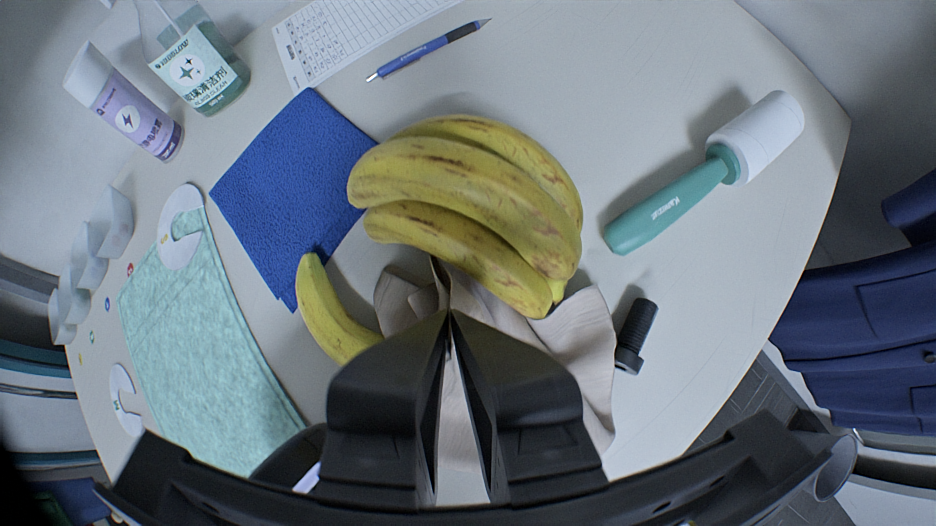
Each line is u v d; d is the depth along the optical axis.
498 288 0.172
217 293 0.207
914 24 0.180
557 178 0.179
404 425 0.053
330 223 0.228
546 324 0.199
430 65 0.304
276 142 0.255
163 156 0.239
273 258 0.216
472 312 0.161
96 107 0.132
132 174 0.240
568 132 0.283
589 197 0.262
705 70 0.323
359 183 0.168
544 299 0.180
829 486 0.513
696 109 0.302
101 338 0.152
